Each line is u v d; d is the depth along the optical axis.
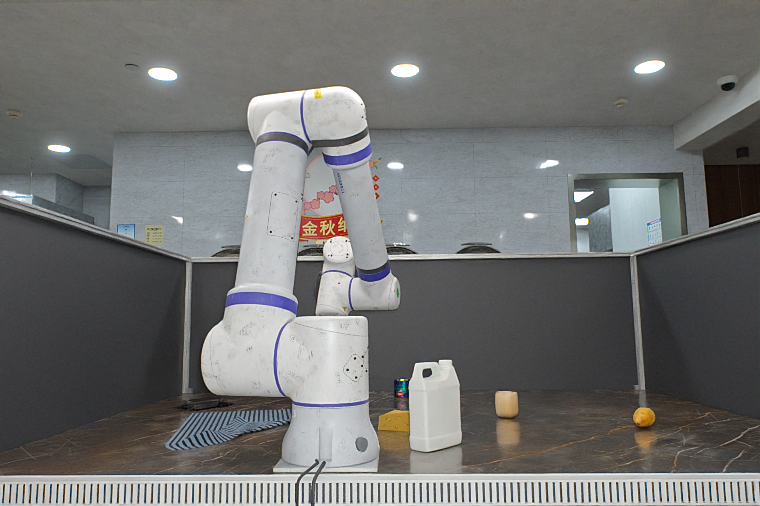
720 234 1.752
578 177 4.617
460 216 4.600
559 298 2.361
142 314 1.974
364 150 1.416
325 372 1.100
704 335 1.850
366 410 1.143
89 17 2.962
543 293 2.366
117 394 1.787
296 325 1.147
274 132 1.355
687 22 3.074
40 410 1.395
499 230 4.582
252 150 4.686
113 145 5.054
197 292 2.405
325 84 3.818
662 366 2.140
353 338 1.126
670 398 2.026
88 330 1.621
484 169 4.646
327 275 1.740
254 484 1.021
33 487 1.028
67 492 1.026
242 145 4.692
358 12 2.941
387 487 1.012
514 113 4.383
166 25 3.049
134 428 1.540
